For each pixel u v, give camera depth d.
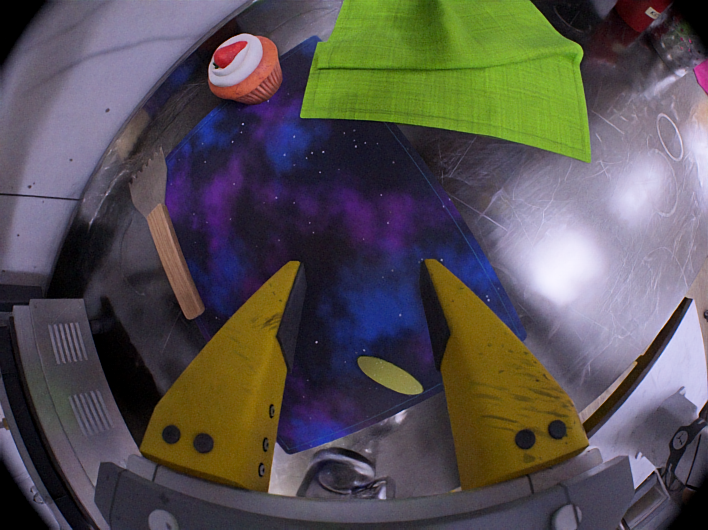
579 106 0.213
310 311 0.270
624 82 0.195
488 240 0.242
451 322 0.074
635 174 0.206
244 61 0.203
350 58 0.238
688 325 0.276
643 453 0.277
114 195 0.312
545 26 0.208
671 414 0.249
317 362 0.272
